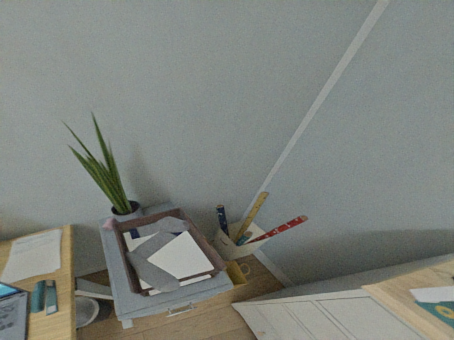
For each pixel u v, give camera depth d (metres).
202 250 0.442
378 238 0.531
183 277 0.398
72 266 0.543
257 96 0.448
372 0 0.337
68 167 0.489
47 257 0.565
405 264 0.447
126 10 0.272
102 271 1.323
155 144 0.495
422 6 0.318
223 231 1.045
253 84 0.419
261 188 0.871
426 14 0.318
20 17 0.253
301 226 0.774
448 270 0.245
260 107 0.477
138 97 0.381
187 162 0.588
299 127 0.578
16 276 0.530
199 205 0.862
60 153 0.447
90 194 0.603
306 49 0.382
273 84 0.431
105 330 1.035
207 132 0.504
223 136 0.531
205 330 0.964
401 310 0.229
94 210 0.686
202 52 0.341
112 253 0.590
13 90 0.319
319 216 0.676
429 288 0.217
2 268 0.563
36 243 0.618
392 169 0.442
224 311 1.016
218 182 0.733
